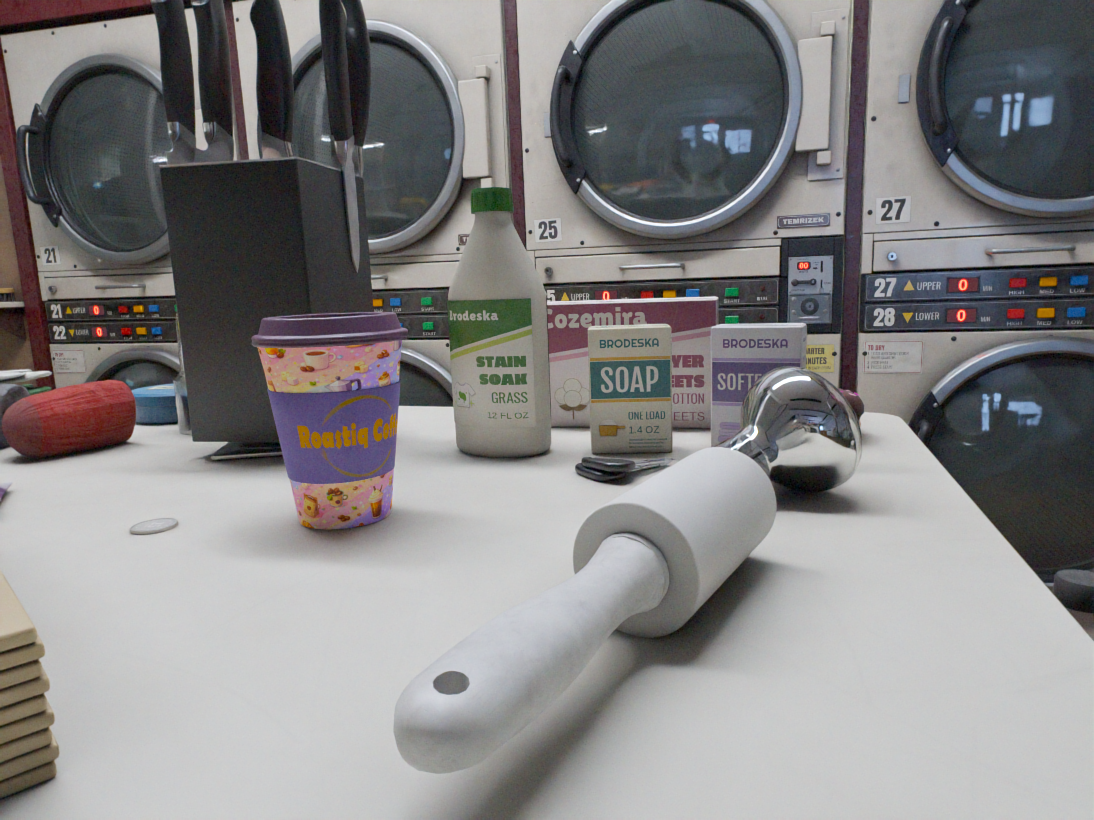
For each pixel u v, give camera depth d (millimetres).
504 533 405
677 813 190
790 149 1828
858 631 282
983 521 398
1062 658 259
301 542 403
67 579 364
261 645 288
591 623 227
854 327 1907
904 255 1834
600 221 2026
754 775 204
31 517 469
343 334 395
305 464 412
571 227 2051
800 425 424
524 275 558
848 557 355
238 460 604
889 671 254
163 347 2492
